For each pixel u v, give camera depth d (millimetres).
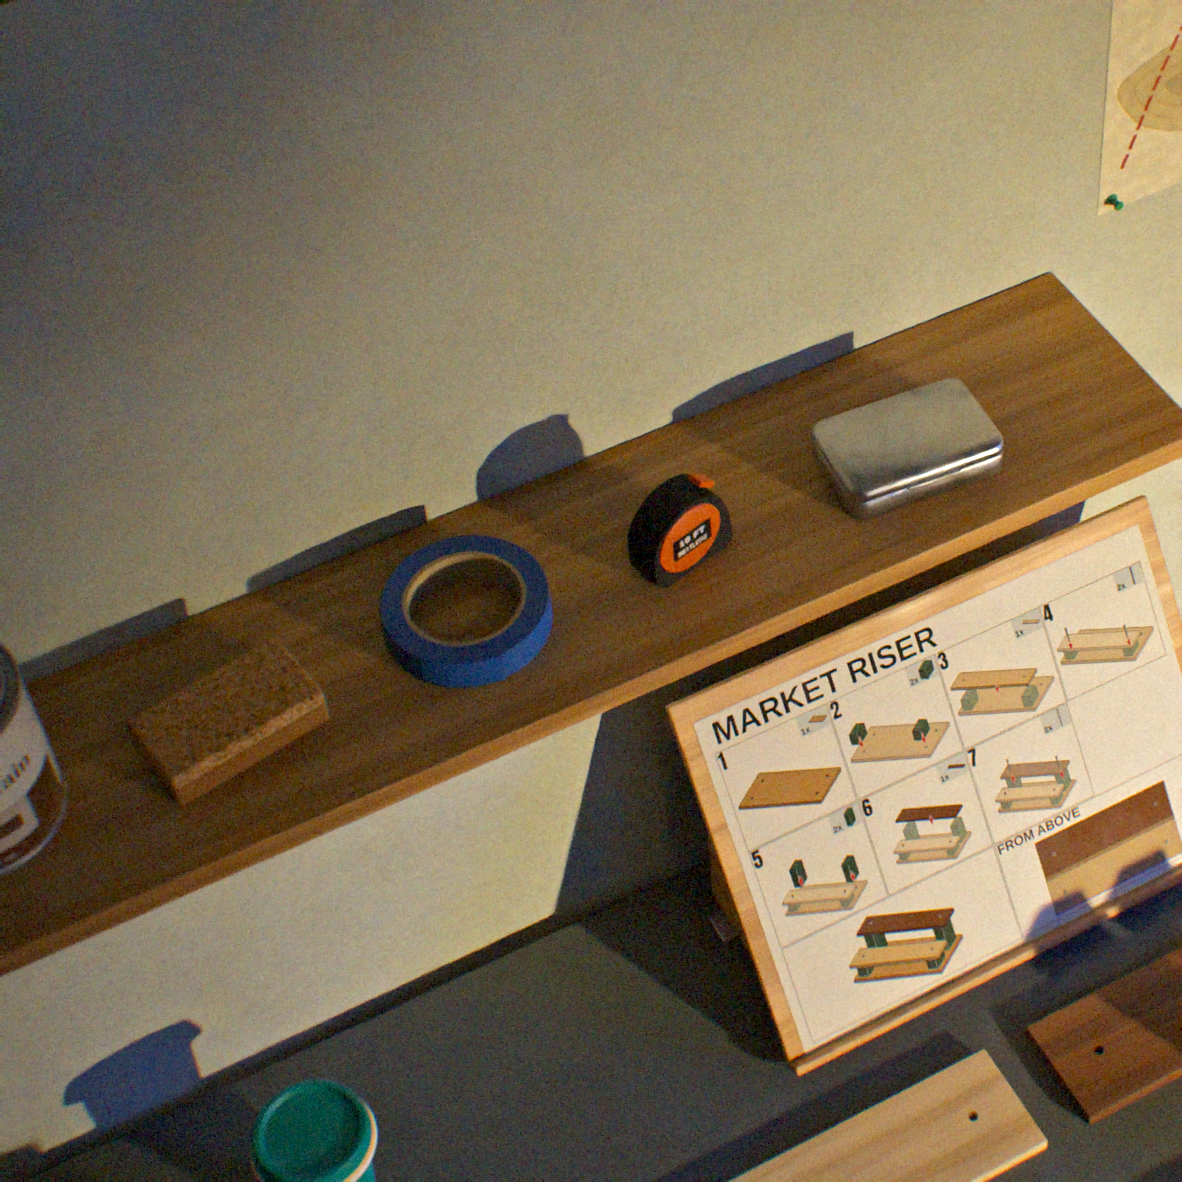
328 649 1594
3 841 1457
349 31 1379
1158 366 1992
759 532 1658
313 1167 1779
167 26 1318
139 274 1415
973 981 1982
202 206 1407
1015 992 1995
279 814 1502
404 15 1391
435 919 1985
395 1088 1946
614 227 1582
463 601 1621
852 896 1943
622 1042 1971
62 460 1477
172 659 1591
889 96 1631
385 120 1433
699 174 1590
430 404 1602
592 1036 1975
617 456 1712
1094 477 1688
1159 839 2050
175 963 1851
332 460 1591
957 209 1740
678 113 1546
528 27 1441
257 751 1522
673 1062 1957
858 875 1942
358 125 1425
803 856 1921
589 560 1644
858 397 1748
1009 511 1667
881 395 1749
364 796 1511
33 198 1346
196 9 1320
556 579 1632
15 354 1408
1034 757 1993
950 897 1978
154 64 1329
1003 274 1814
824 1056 1937
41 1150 1920
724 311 1687
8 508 1480
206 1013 1912
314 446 1574
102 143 1345
